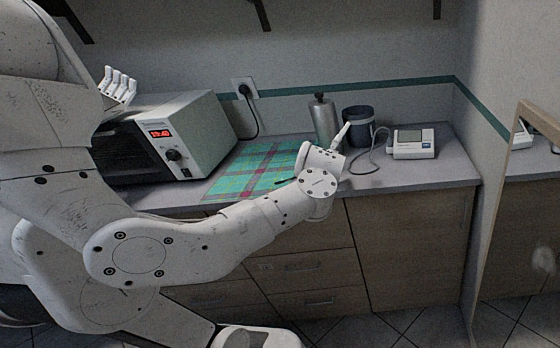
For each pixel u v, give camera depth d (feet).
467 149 3.404
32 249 1.320
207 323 2.567
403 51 3.443
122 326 1.714
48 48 0.993
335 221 3.117
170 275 1.165
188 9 2.986
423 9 3.179
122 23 3.012
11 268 1.384
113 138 3.331
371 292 4.126
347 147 3.546
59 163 0.960
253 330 3.343
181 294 3.735
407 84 3.706
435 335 4.448
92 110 1.056
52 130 0.941
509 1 1.973
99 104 1.081
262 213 1.484
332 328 4.636
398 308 4.505
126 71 3.311
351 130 3.361
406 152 3.153
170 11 2.983
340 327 4.638
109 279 1.037
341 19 3.169
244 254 1.436
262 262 3.459
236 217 1.408
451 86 3.776
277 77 3.505
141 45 3.157
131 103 2.977
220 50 3.259
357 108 3.532
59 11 2.805
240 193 2.825
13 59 0.923
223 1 2.969
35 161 0.915
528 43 1.779
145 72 3.336
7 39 0.897
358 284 3.960
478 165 3.040
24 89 0.887
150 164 3.206
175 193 2.897
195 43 3.191
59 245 1.414
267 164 3.289
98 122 1.083
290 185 1.674
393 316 4.745
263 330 3.336
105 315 1.622
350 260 3.592
